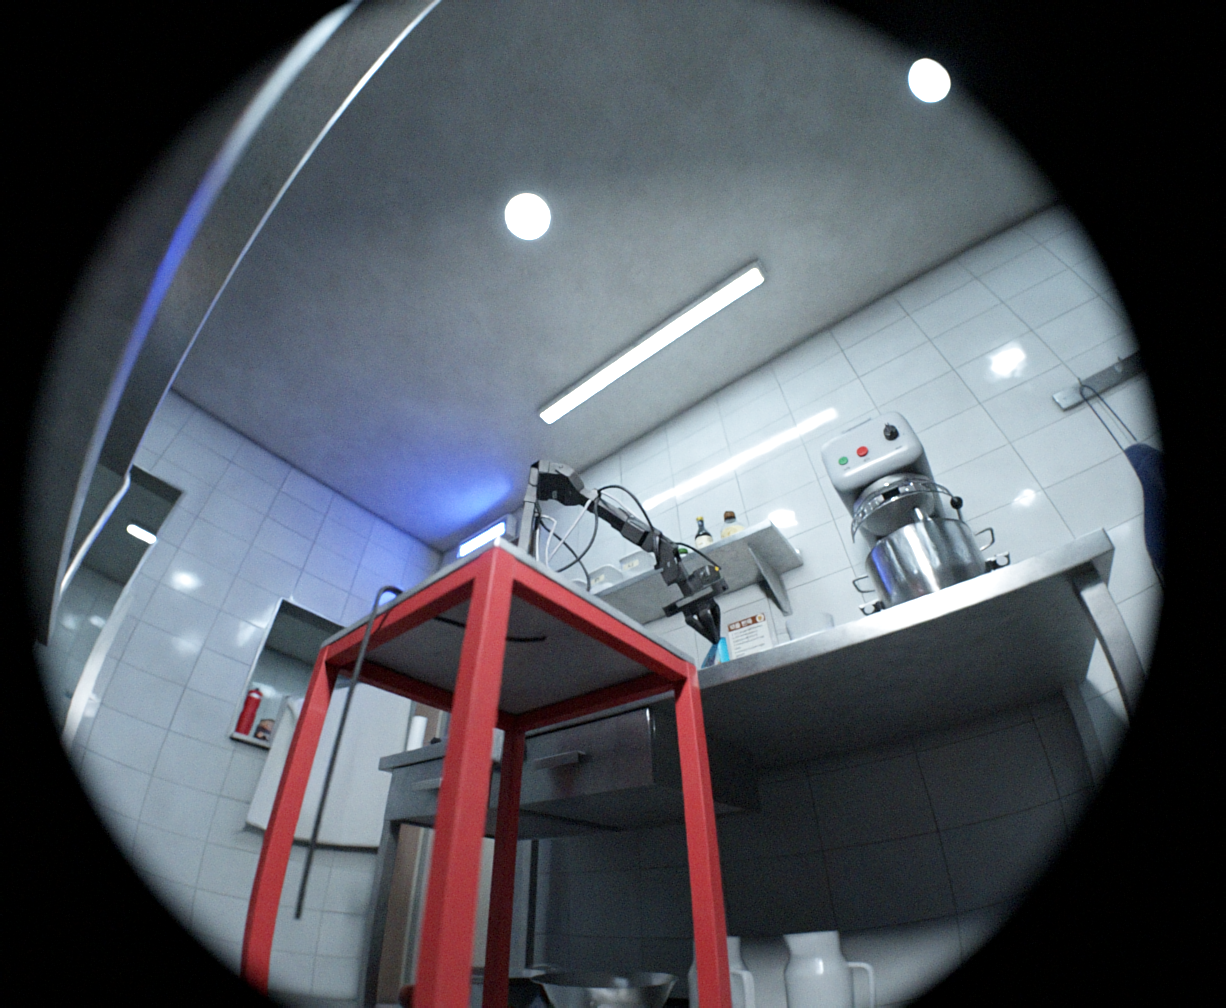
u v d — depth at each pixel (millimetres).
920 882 1054
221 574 2330
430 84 1504
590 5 1330
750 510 1988
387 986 1992
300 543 2747
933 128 1545
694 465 2335
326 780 529
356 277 2037
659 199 1817
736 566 1722
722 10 1326
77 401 410
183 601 2138
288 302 2108
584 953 1480
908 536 1033
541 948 1579
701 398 2535
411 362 2371
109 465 1129
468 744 461
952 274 1887
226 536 2421
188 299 812
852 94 1496
